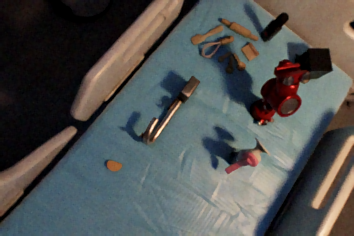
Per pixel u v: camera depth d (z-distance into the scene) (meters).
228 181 1.191
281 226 1.189
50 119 1.716
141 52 1.220
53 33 1.818
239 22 1.342
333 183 1.950
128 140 1.151
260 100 1.221
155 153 1.163
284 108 1.048
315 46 1.441
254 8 1.370
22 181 0.991
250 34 1.308
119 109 1.172
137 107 1.184
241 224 1.165
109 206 1.090
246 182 1.202
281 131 1.275
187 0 2.026
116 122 1.158
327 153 1.258
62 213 1.032
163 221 1.115
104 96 1.177
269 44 1.347
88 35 1.854
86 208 1.064
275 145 1.255
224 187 1.183
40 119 1.707
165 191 1.140
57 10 1.843
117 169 1.109
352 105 2.057
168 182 1.146
